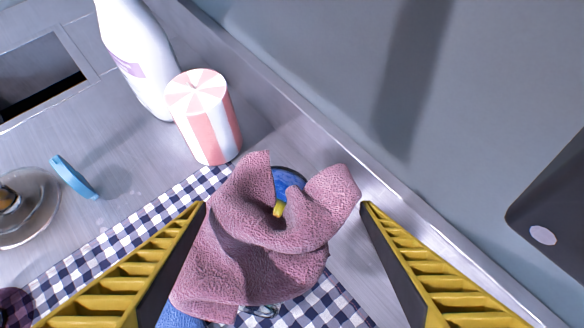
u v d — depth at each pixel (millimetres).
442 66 205
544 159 186
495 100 190
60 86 786
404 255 118
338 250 371
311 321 334
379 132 299
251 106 484
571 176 89
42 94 771
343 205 147
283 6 303
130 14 348
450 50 194
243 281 162
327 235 142
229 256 165
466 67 192
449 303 93
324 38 283
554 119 169
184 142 456
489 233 260
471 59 187
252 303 154
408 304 101
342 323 332
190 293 159
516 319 84
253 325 334
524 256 243
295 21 302
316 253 152
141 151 451
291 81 377
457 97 209
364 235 379
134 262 109
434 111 232
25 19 617
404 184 310
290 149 443
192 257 171
